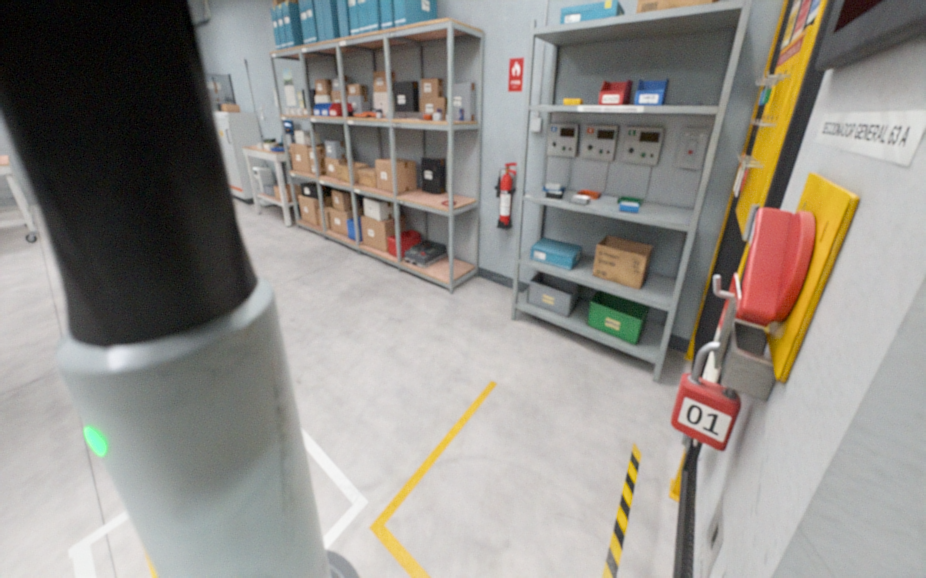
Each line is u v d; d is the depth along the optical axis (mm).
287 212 4923
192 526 60
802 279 206
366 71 3884
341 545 1365
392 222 3855
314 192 4621
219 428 58
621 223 2556
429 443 1790
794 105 1003
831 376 160
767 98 1243
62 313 2836
